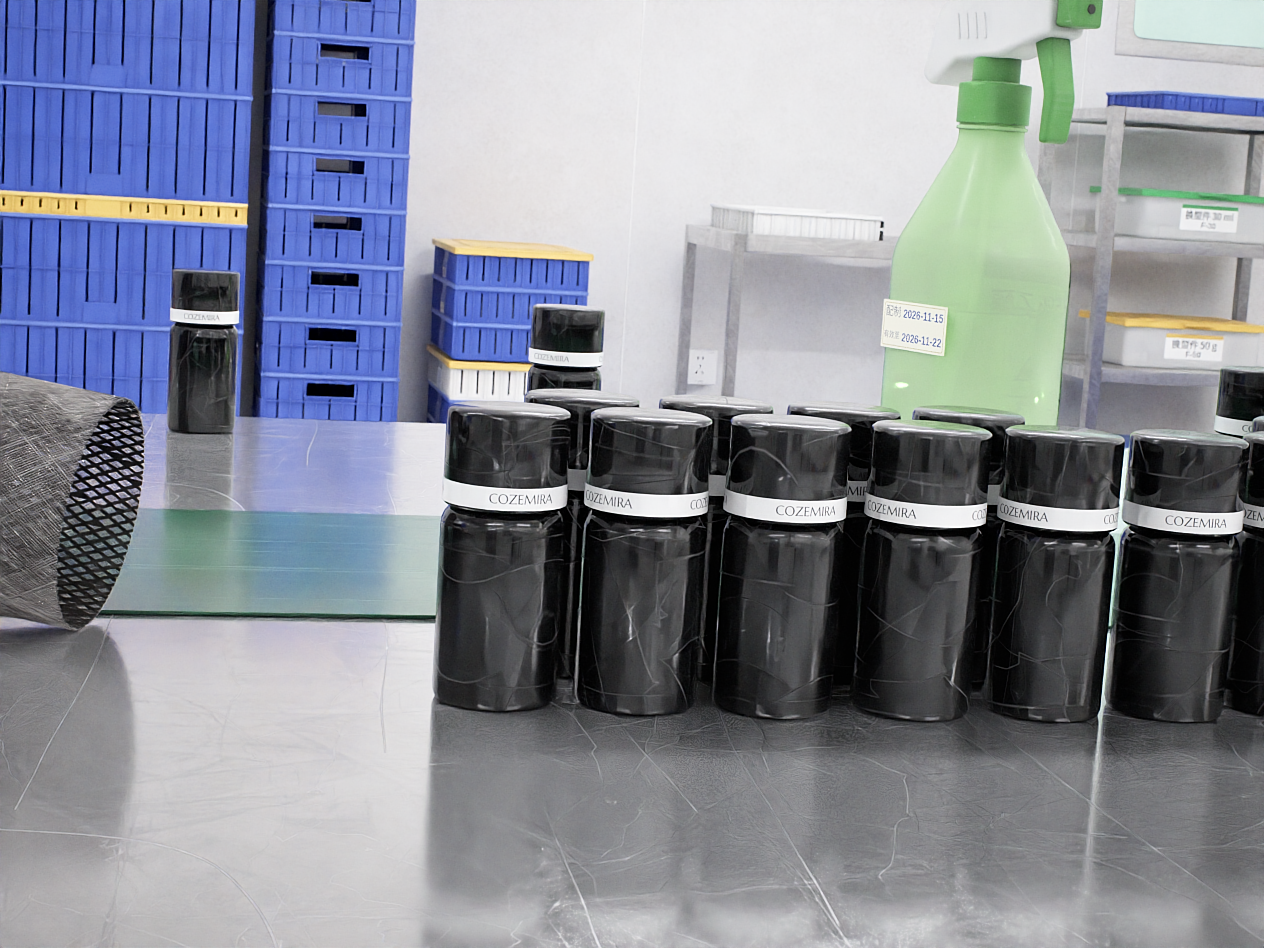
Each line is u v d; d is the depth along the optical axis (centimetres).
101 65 449.1
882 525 52.4
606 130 522.9
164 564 65.0
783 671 51.4
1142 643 53.9
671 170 527.8
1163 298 561.0
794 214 483.9
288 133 460.8
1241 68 556.0
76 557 58.9
